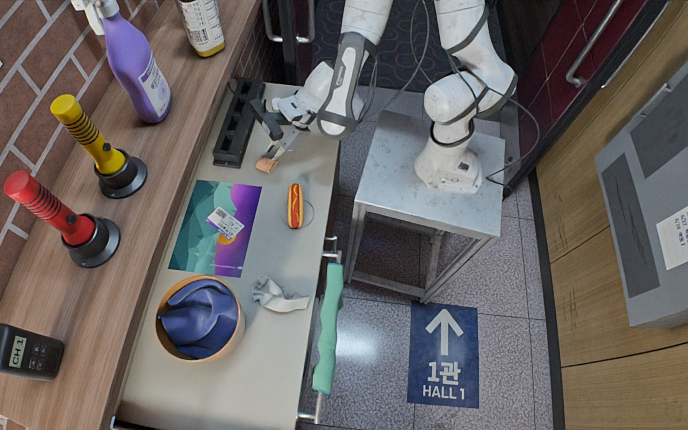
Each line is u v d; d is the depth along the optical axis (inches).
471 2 29.03
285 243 40.82
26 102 19.18
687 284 34.46
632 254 43.82
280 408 33.11
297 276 39.13
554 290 72.41
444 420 64.25
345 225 81.41
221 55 28.69
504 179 86.04
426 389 66.63
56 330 18.24
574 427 58.06
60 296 19.12
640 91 52.95
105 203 22.01
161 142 24.39
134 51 20.45
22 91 18.71
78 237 18.51
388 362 68.58
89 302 19.12
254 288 37.85
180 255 39.39
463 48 31.01
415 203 43.60
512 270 78.74
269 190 43.87
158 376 33.56
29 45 18.47
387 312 72.99
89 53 23.91
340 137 35.94
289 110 37.25
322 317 37.45
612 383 51.33
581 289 63.51
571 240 68.84
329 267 39.87
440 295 75.25
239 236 40.86
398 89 102.02
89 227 19.01
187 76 27.42
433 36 114.34
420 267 77.85
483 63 32.20
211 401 32.94
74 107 16.76
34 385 16.78
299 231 41.60
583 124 68.69
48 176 21.94
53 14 19.76
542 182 83.10
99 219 21.13
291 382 34.25
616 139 49.35
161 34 29.68
